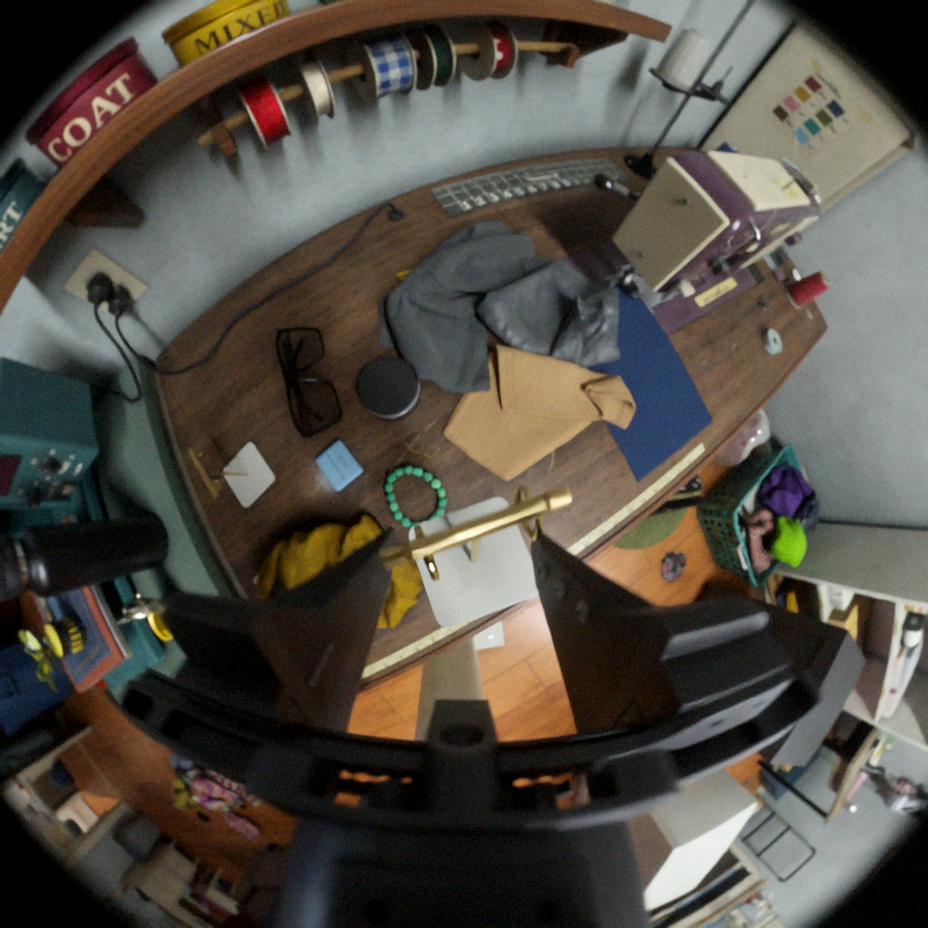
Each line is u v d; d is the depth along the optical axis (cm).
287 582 31.9
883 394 49.5
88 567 17.0
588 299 38.6
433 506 37.7
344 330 37.8
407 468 36.8
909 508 47.0
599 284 38.6
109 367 29.7
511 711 111.5
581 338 36.1
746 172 16.3
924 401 33.1
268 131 14.5
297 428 34.0
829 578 70.9
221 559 36.4
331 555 31.9
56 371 20.4
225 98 11.8
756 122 27.3
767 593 110.3
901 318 32.0
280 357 33.3
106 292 18.9
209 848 85.4
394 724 107.8
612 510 39.3
